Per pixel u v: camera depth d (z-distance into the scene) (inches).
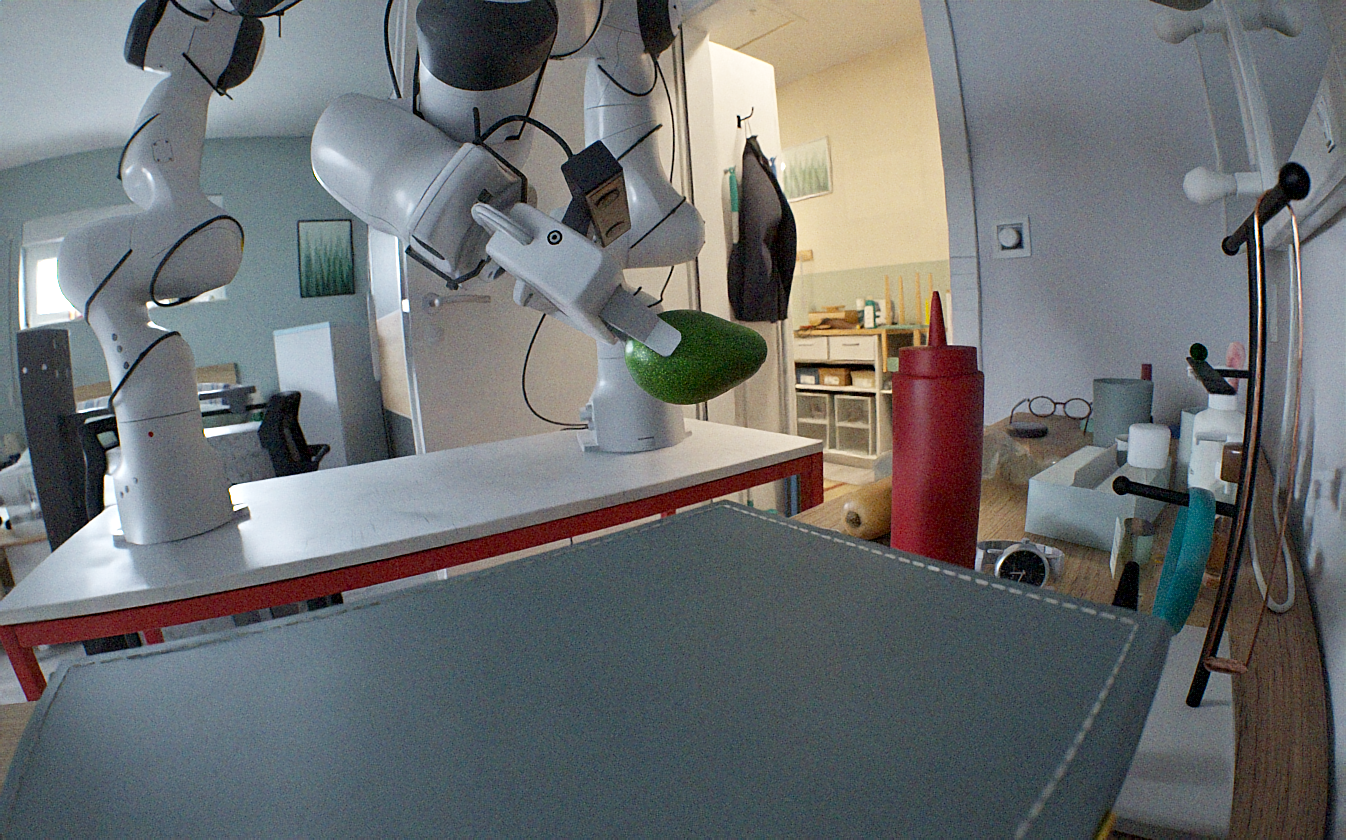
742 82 77.67
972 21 36.81
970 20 36.91
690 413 68.45
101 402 76.18
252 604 16.18
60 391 38.12
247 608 16.07
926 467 11.62
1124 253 32.43
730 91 76.22
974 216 40.56
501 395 52.64
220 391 48.49
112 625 12.86
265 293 141.91
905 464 12.05
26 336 33.04
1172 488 19.37
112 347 16.93
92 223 15.93
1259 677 7.50
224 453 46.02
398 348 96.67
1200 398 29.65
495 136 14.89
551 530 23.03
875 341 126.08
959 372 11.22
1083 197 33.92
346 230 155.96
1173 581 6.63
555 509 23.01
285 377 112.75
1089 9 29.46
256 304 140.43
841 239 147.74
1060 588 13.42
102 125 88.52
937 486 11.56
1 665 36.85
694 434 36.82
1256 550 12.58
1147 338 32.16
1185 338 30.00
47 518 35.26
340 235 154.91
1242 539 6.49
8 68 42.15
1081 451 19.98
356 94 13.32
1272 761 5.32
